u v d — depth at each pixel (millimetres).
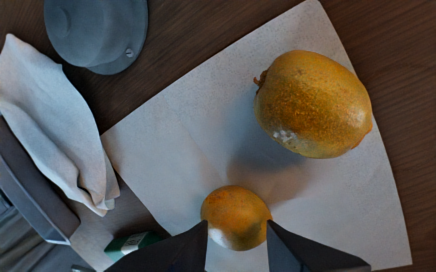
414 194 129
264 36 123
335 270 61
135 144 207
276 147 154
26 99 248
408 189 130
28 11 185
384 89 111
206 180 192
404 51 98
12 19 200
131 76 173
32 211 447
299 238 96
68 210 366
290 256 82
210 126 164
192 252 99
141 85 173
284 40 120
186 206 221
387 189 134
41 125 254
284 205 174
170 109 172
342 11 102
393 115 115
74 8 123
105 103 199
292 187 163
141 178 228
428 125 108
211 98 154
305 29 113
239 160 169
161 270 67
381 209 143
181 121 173
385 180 131
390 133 120
